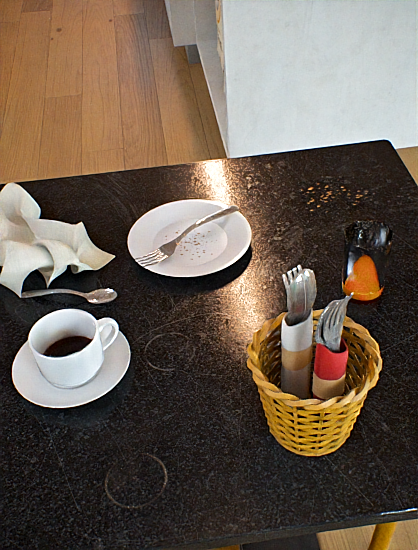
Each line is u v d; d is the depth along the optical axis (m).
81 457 0.780
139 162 2.601
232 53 2.098
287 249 1.029
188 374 0.860
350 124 2.321
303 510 0.719
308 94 2.225
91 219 1.109
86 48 3.368
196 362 0.874
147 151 2.656
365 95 2.255
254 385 0.842
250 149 2.333
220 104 2.653
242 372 0.858
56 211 1.130
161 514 0.724
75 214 1.121
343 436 0.757
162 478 0.755
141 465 0.768
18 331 0.932
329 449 0.761
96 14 3.670
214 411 0.817
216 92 2.726
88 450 0.786
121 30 3.506
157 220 1.077
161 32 3.465
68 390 0.844
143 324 0.929
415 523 1.493
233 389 0.839
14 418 0.825
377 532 1.213
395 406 0.810
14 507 0.740
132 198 1.146
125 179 1.189
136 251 1.018
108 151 2.669
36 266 0.952
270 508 0.723
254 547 1.453
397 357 0.864
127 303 0.961
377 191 1.125
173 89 3.018
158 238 1.054
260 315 0.930
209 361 0.874
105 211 1.123
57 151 2.687
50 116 2.893
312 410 0.680
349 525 0.720
